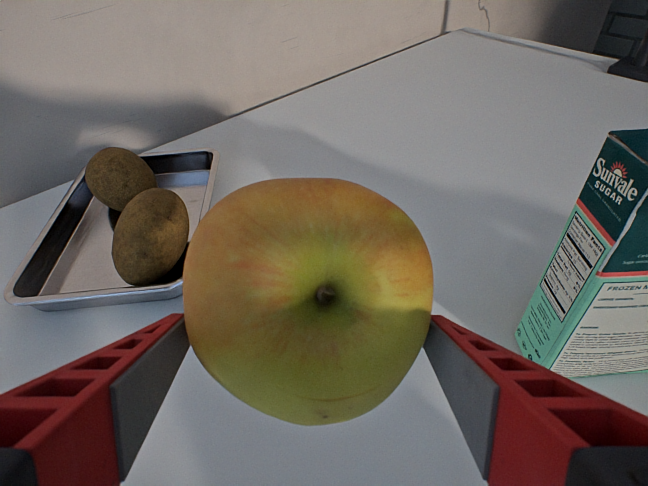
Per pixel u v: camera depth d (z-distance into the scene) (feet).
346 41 2.434
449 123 1.863
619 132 0.632
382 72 2.359
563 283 0.793
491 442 0.253
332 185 0.337
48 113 1.675
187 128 2.086
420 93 2.117
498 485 0.244
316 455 0.860
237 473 0.845
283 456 0.863
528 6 3.430
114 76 1.758
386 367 0.309
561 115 1.845
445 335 0.336
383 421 0.902
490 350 0.305
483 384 0.259
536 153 1.634
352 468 0.837
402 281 0.315
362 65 2.610
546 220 1.342
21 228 1.510
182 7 1.786
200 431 0.914
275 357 0.288
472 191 1.483
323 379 0.295
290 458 0.859
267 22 2.065
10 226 1.524
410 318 0.318
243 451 0.876
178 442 0.900
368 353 0.303
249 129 1.958
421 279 0.325
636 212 0.601
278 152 1.781
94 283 1.273
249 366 0.288
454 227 1.348
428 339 0.377
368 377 0.302
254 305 0.286
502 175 1.542
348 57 2.505
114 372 0.249
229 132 1.950
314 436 0.889
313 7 2.184
